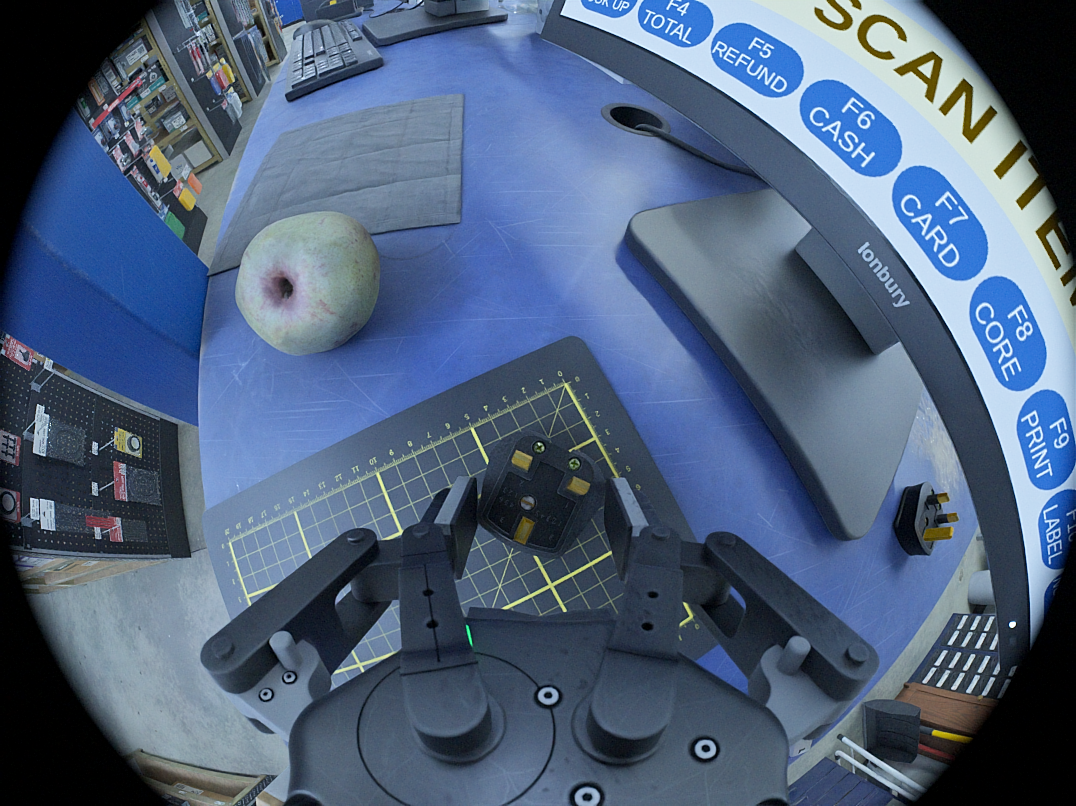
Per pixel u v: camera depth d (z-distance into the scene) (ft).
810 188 0.338
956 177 0.166
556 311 0.612
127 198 0.316
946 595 3.245
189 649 2.550
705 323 0.580
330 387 0.542
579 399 0.552
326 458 0.495
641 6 0.348
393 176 0.714
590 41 0.459
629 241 0.645
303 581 0.213
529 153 0.769
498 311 0.606
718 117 0.386
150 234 0.403
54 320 0.222
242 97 6.752
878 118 0.213
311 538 0.452
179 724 1.986
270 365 0.547
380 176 0.713
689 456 0.542
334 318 0.431
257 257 0.357
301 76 0.882
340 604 0.267
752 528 0.507
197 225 4.558
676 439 0.550
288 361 0.552
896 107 0.185
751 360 0.549
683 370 0.591
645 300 0.634
